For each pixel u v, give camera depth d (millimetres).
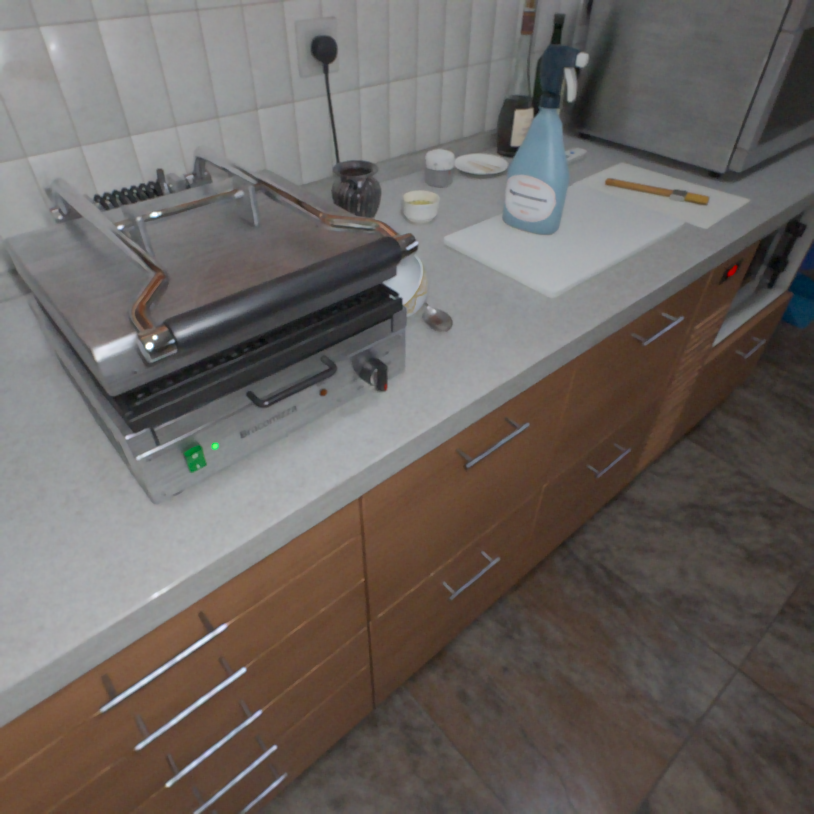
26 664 467
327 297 588
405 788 1122
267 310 465
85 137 849
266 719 839
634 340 1031
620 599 1424
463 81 1262
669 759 1162
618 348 999
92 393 548
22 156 814
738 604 1415
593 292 905
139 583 522
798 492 1681
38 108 793
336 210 660
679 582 1460
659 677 1283
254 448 614
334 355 621
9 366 758
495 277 939
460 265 968
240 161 1022
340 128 1120
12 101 772
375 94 1133
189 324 431
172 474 558
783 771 1147
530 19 1190
